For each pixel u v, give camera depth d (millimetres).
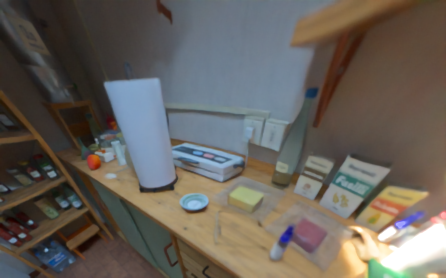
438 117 294
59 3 747
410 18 273
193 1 415
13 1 631
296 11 322
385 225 432
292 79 371
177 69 540
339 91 336
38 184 980
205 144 732
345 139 381
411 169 339
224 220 454
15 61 780
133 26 556
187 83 555
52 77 721
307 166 447
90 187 1138
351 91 326
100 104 1032
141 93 304
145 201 525
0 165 884
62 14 770
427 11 267
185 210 486
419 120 303
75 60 876
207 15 408
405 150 328
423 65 280
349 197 412
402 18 275
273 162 582
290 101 404
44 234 1108
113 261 1495
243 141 566
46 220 1215
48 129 936
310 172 454
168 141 439
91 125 1010
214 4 391
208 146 714
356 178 369
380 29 285
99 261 1503
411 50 280
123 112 330
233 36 394
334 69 273
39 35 674
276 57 366
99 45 713
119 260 1499
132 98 306
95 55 752
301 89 372
